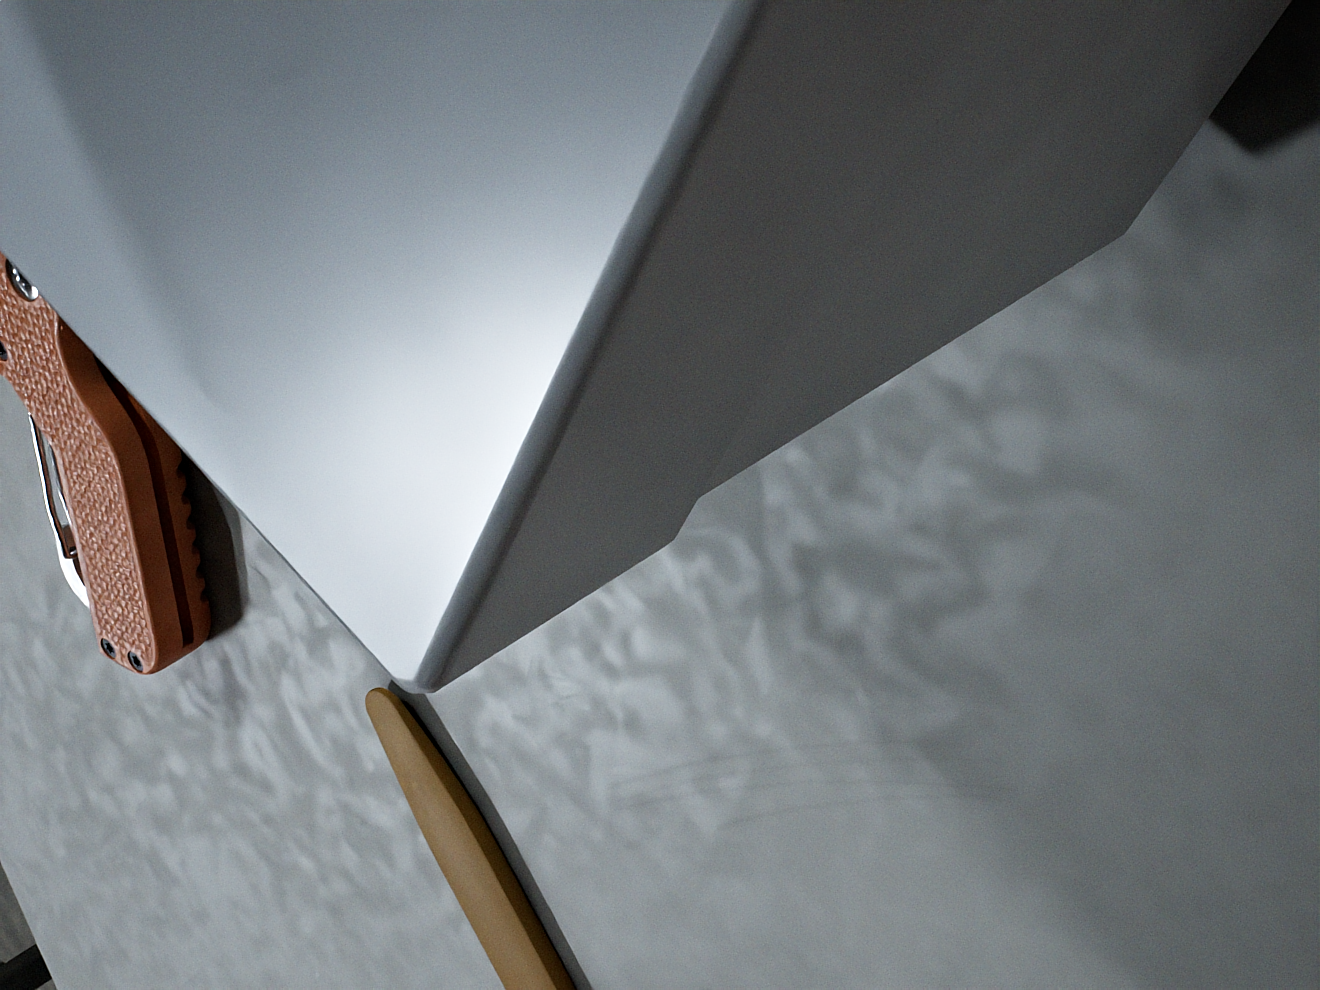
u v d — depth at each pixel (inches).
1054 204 6.79
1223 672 8.99
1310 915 9.22
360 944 15.36
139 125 5.33
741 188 4.45
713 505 10.75
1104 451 8.92
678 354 4.96
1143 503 8.90
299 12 4.71
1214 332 8.31
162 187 5.38
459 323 4.79
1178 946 9.83
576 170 4.32
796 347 5.86
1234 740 9.10
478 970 14.36
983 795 10.30
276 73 4.86
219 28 4.94
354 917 15.25
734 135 4.20
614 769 12.30
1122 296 8.53
